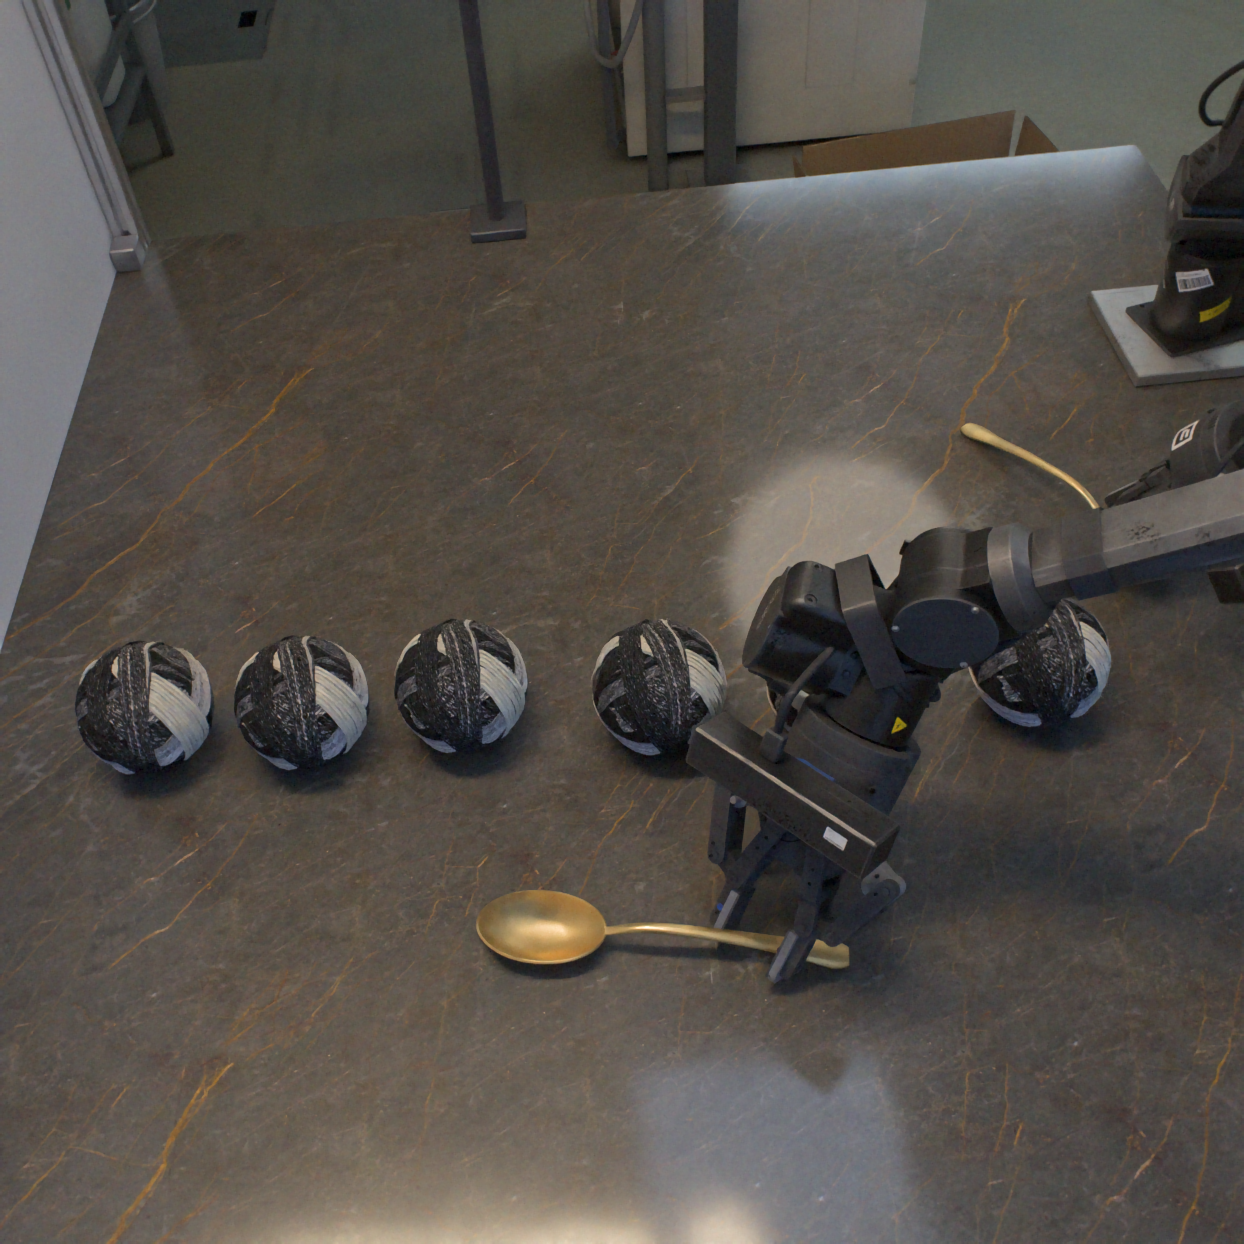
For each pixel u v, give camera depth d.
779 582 0.757
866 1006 0.812
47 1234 0.753
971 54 3.094
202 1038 0.826
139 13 2.983
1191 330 1.186
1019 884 0.861
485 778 0.945
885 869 0.773
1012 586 0.664
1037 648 0.886
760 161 2.834
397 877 0.895
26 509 1.133
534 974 0.841
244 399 1.257
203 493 1.171
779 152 2.854
